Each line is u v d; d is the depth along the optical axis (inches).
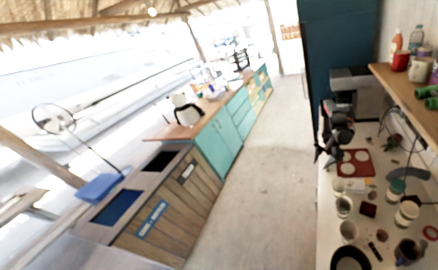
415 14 32.77
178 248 55.18
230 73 139.39
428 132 17.07
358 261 24.78
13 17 79.22
